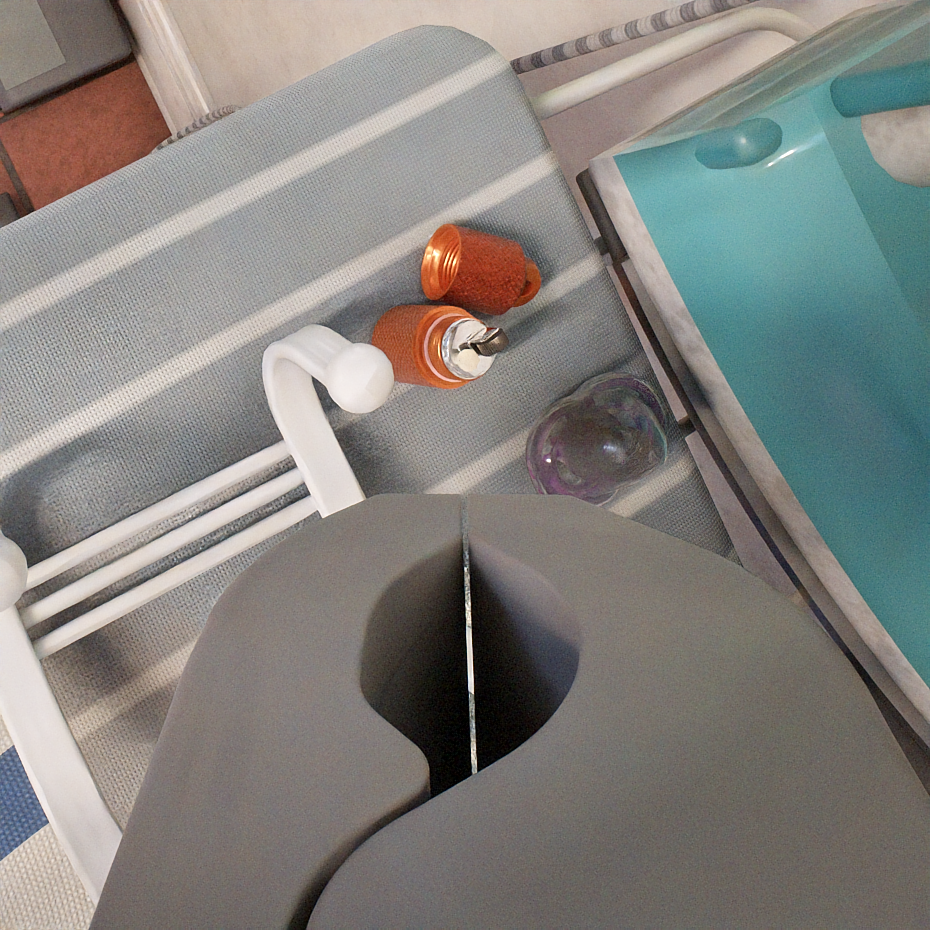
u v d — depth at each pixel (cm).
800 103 34.7
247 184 36.4
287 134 37.0
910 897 9.1
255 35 105.2
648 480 39.7
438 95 38.6
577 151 73.6
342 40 92.5
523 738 15.1
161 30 120.6
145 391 35.0
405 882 9.6
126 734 34.1
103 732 33.9
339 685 12.1
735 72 60.1
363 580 14.3
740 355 38.2
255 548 35.6
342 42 92.6
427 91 38.5
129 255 35.2
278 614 13.5
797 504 39.7
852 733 10.9
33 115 124.4
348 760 11.0
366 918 9.3
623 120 68.8
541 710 14.5
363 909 9.4
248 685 12.2
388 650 14.2
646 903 9.2
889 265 35.0
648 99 66.3
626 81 43.2
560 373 39.0
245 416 35.8
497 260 36.2
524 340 38.7
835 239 35.1
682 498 40.0
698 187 36.6
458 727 16.2
